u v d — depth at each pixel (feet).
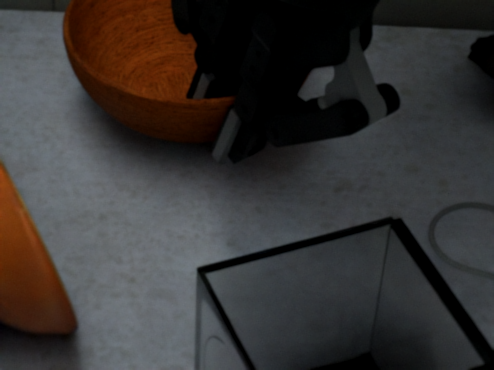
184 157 2.015
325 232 1.900
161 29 2.160
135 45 2.133
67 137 2.036
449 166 2.030
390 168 2.020
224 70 1.833
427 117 2.124
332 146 2.054
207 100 1.845
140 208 1.919
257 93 1.719
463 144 2.074
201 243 1.869
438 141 2.077
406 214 1.939
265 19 1.627
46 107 2.092
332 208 1.941
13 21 2.275
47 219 1.888
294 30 1.637
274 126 1.739
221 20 1.717
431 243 1.859
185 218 1.908
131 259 1.835
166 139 1.941
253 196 1.953
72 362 1.678
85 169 1.980
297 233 1.896
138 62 2.123
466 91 2.184
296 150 2.042
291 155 2.032
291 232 1.897
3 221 1.553
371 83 1.631
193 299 1.781
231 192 1.958
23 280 1.554
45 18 2.287
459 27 2.348
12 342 1.698
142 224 1.893
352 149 2.051
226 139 1.848
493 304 1.800
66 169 1.977
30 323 1.598
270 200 1.948
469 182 2.003
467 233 1.912
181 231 1.886
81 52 2.023
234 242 1.874
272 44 1.635
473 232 1.915
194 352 1.705
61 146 2.019
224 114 1.866
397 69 2.223
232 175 1.988
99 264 1.823
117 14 2.122
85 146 2.022
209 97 1.856
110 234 1.872
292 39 1.647
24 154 1.999
